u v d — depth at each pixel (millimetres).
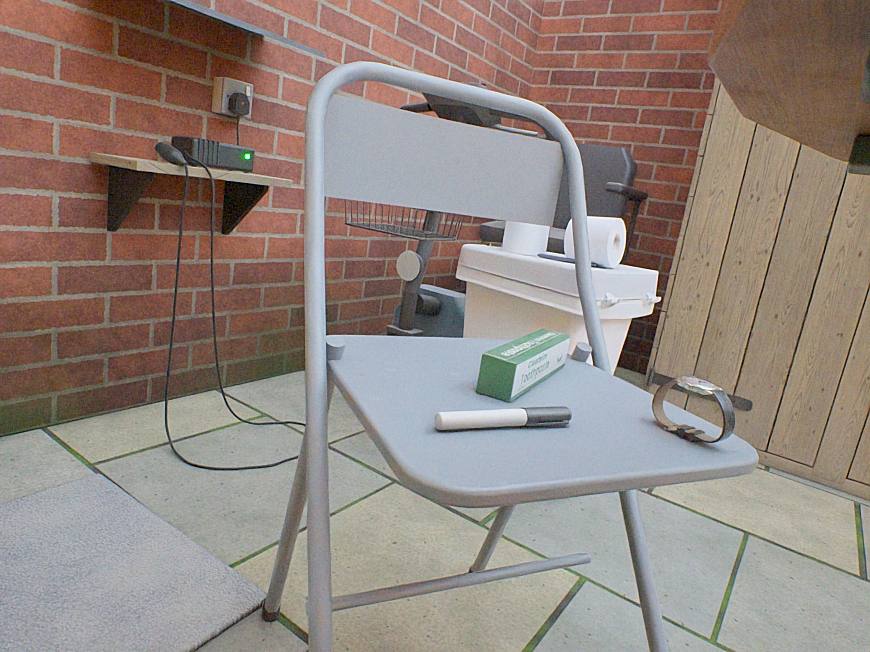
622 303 1196
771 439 1684
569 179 819
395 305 2261
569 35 2582
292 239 1753
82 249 1267
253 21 1470
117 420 1374
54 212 1204
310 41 1629
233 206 1504
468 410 527
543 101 2681
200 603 835
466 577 681
